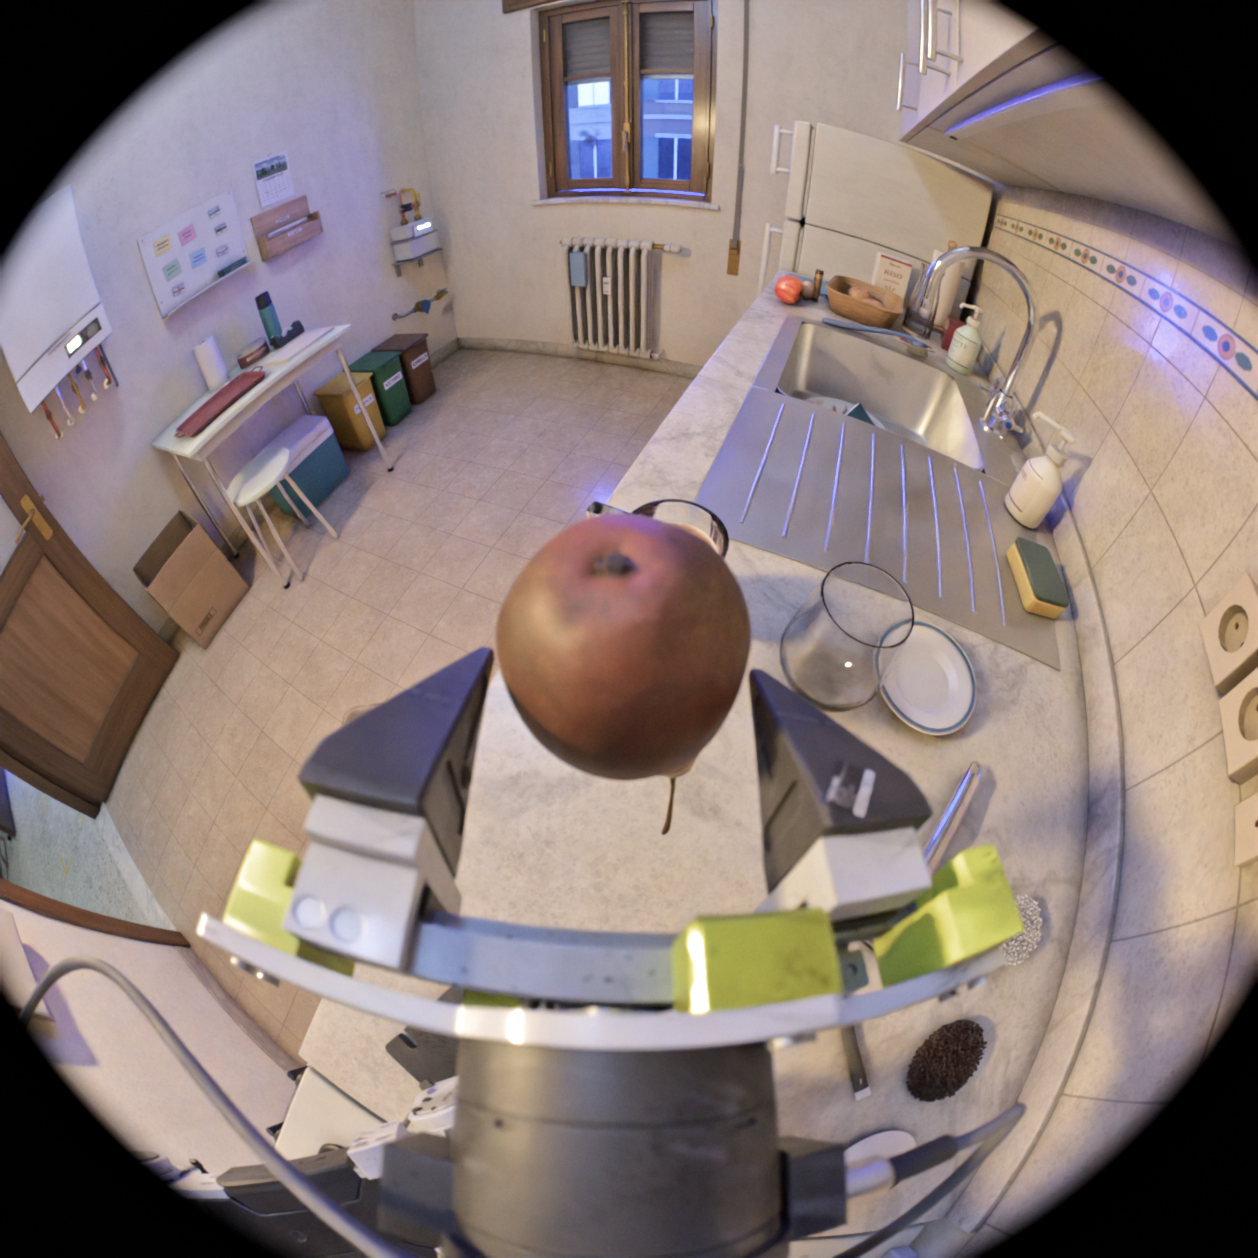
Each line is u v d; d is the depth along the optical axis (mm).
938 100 219
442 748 84
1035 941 216
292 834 1079
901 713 342
